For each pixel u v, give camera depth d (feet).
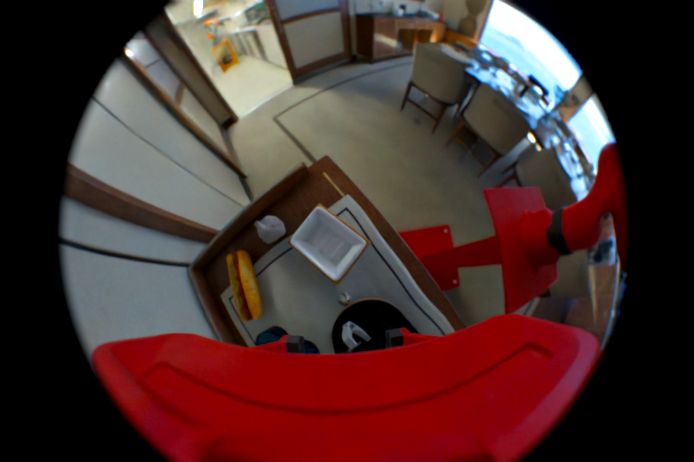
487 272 3.568
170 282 0.781
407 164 4.380
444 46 2.605
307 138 4.823
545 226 0.722
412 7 3.131
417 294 1.010
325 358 0.194
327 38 4.146
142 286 0.517
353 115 4.927
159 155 1.134
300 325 1.020
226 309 1.071
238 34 5.323
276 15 2.221
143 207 0.631
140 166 0.777
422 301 0.996
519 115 1.663
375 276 1.058
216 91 3.763
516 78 2.385
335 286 1.063
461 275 3.640
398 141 4.573
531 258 0.893
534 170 2.091
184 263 1.038
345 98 5.182
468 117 2.984
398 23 3.600
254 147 4.965
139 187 0.737
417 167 4.342
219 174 2.950
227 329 0.991
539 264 0.838
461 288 3.569
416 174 4.297
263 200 1.108
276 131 5.035
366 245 0.985
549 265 0.883
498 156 2.965
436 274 3.675
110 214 0.374
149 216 0.714
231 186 3.307
